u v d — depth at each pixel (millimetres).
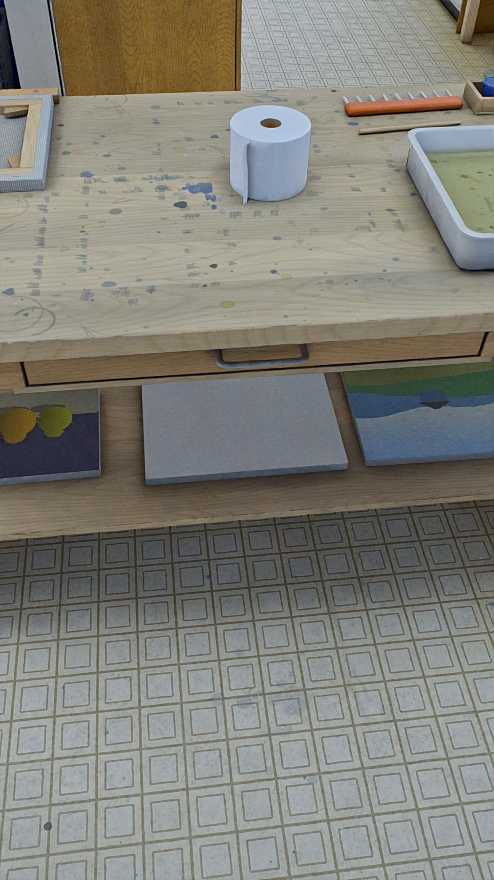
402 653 1507
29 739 1380
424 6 3930
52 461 1510
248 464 1514
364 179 1237
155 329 974
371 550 1669
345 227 1141
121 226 1131
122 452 1556
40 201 1174
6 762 1352
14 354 968
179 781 1336
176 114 1380
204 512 1458
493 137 1246
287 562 1644
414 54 3509
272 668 1480
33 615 1547
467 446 1558
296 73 3344
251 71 3349
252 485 1504
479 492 1503
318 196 1199
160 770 1348
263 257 1085
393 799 1323
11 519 1438
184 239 1112
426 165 1150
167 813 1300
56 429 1568
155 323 982
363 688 1457
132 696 1438
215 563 1639
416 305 1018
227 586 1601
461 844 1277
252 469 1506
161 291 1028
